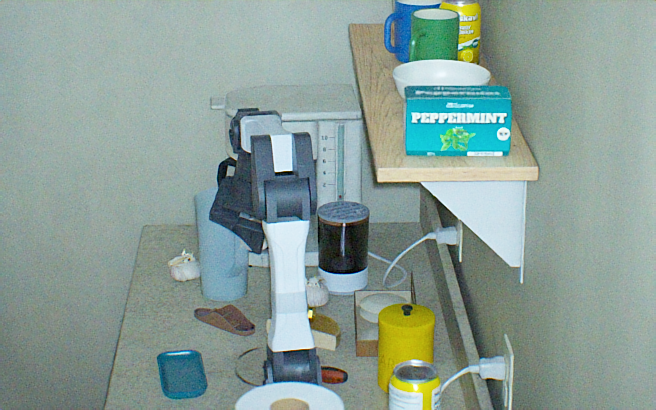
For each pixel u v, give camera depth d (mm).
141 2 3127
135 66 3163
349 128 2921
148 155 3217
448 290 2698
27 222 3242
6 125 3181
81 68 3158
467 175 1966
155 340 2684
